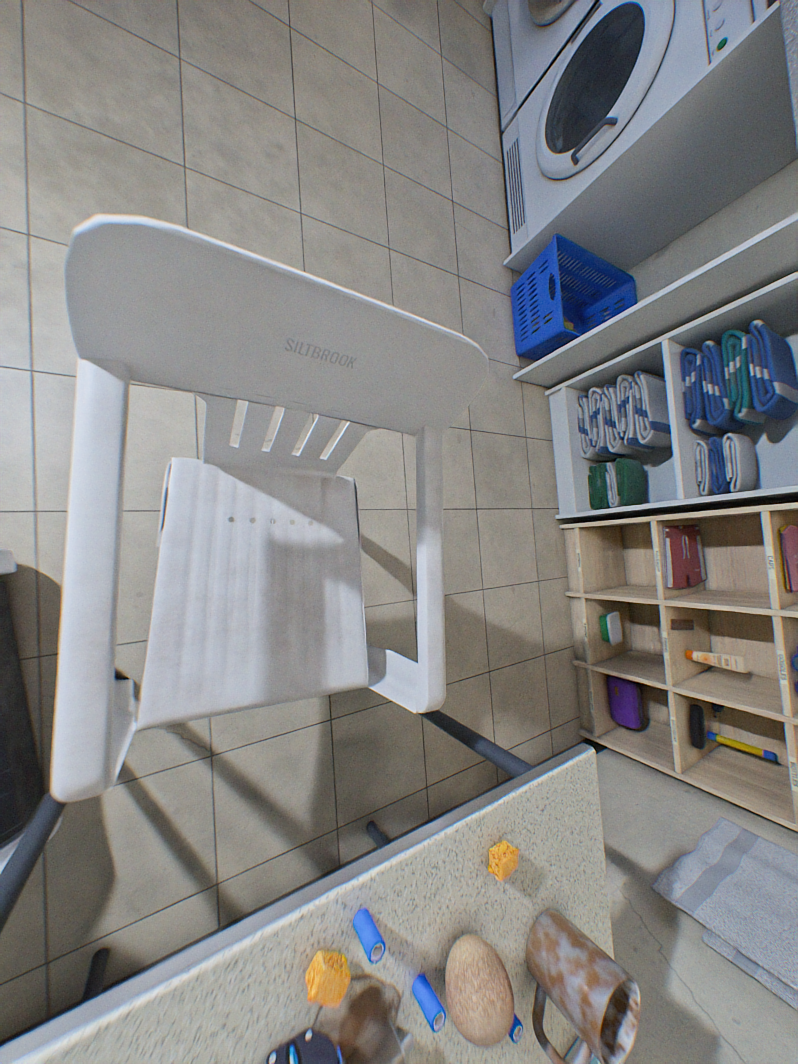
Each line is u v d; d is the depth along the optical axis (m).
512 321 1.634
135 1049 0.265
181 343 0.387
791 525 1.132
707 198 1.366
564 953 0.422
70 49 0.901
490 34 1.700
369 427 0.579
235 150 1.083
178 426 0.959
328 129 1.242
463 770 1.330
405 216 1.378
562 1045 0.471
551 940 0.438
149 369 0.411
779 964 0.695
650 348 1.335
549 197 1.456
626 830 1.145
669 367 1.272
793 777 1.058
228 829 0.950
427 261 1.416
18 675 0.716
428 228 1.430
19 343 0.817
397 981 0.367
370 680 0.775
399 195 1.371
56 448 0.835
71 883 0.796
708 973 0.764
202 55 1.055
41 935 0.768
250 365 0.429
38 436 0.821
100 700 0.366
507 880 0.445
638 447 1.511
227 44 1.093
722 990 0.735
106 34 0.941
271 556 0.649
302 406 0.510
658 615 1.658
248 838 0.971
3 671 0.666
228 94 1.084
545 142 1.414
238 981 0.299
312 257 1.180
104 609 0.372
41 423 0.826
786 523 1.150
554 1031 0.466
